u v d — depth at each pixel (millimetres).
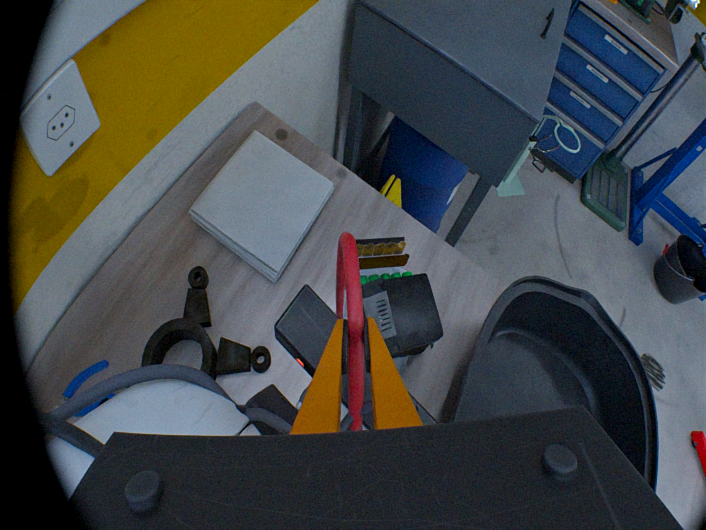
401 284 468
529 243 1902
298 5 732
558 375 614
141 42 428
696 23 1727
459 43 886
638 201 2200
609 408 574
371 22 905
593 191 2146
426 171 1327
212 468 56
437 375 568
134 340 477
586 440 63
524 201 2031
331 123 1210
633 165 2453
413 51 896
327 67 995
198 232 573
